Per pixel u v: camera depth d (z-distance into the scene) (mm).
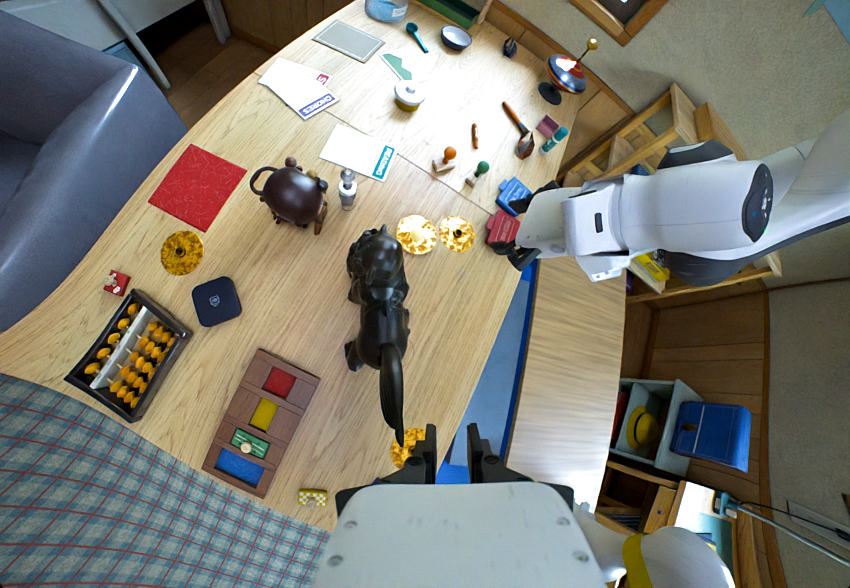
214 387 413
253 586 826
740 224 169
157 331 374
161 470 825
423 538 79
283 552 906
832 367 826
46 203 375
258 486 389
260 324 460
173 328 382
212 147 482
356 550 74
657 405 1466
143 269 403
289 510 407
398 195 594
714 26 552
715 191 178
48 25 720
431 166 636
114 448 780
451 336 570
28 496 690
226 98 507
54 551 686
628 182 256
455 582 60
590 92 911
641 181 247
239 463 395
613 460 1549
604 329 776
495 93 762
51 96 453
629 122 915
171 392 384
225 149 491
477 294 608
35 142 522
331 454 454
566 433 667
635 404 1399
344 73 613
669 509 754
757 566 750
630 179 257
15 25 414
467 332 584
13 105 454
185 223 444
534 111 802
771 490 804
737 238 177
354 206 558
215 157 481
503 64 809
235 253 467
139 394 362
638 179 252
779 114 621
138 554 737
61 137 401
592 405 711
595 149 1088
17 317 360
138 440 819
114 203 501
